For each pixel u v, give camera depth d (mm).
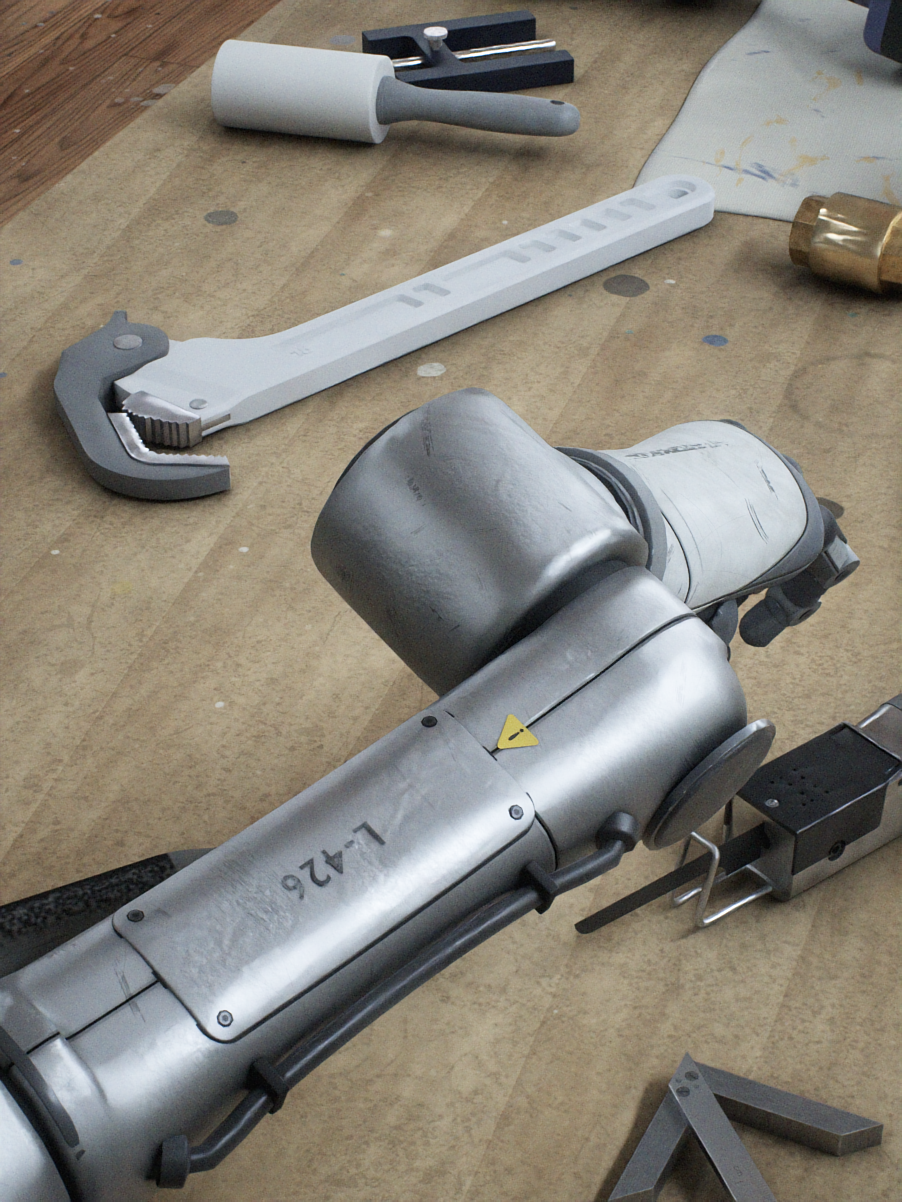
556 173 1453
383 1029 875
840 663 1052
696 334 1291
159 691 1040
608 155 1473
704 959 903
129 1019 592
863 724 957
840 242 1304
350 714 1026
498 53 1579
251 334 1295
